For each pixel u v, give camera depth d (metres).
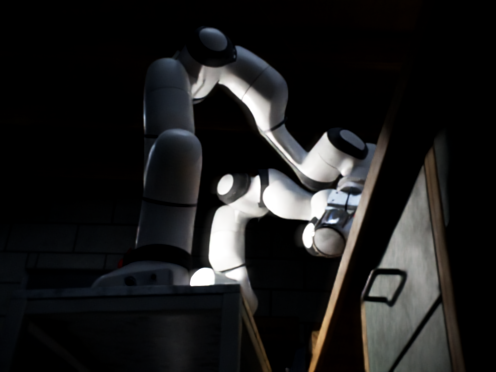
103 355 1.352
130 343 1.283
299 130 3.830
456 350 0.697
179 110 1.433
